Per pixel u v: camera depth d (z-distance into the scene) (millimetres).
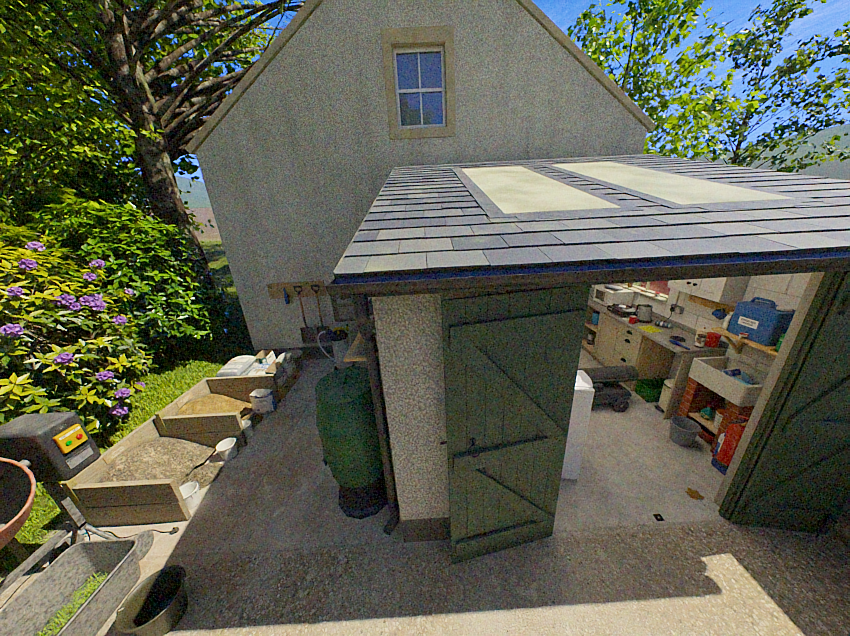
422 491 1917
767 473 1897
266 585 1888
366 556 2024
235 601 1814
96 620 1682
